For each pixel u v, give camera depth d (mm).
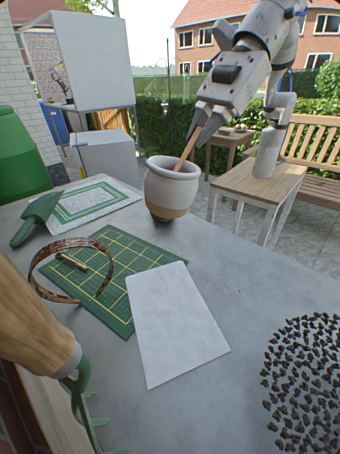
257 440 250
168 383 299
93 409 279
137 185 1703
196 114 365
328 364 313
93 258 503
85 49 2496
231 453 242
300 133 1902
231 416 269
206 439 253
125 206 712
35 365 96
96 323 374
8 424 242
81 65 2534
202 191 2625
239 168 1042
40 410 196
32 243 564
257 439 251
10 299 72
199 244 539
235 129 2105
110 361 325
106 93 2882
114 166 1539
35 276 469
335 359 263
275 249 1717
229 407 276
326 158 2120
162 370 311
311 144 2108
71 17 2266
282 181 899
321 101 2104
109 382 303
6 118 1296
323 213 2128
